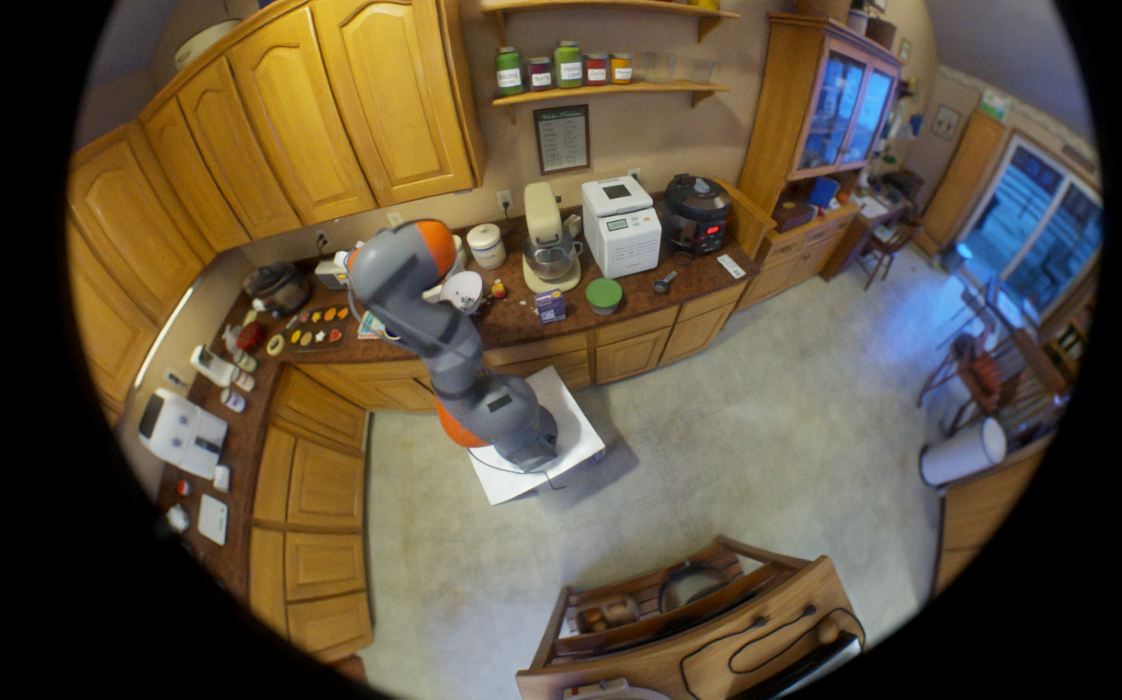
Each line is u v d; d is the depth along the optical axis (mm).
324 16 414
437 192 827
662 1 768
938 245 1794
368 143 663
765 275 1604
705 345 1536
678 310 1149
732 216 1359
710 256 1202
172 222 367
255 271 937
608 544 788
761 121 1294
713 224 1102
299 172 621
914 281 1755
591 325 962
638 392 1503
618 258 1054
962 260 1470
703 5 803
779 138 1200
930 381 929
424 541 704
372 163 702
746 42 1066
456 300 1008
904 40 1158
